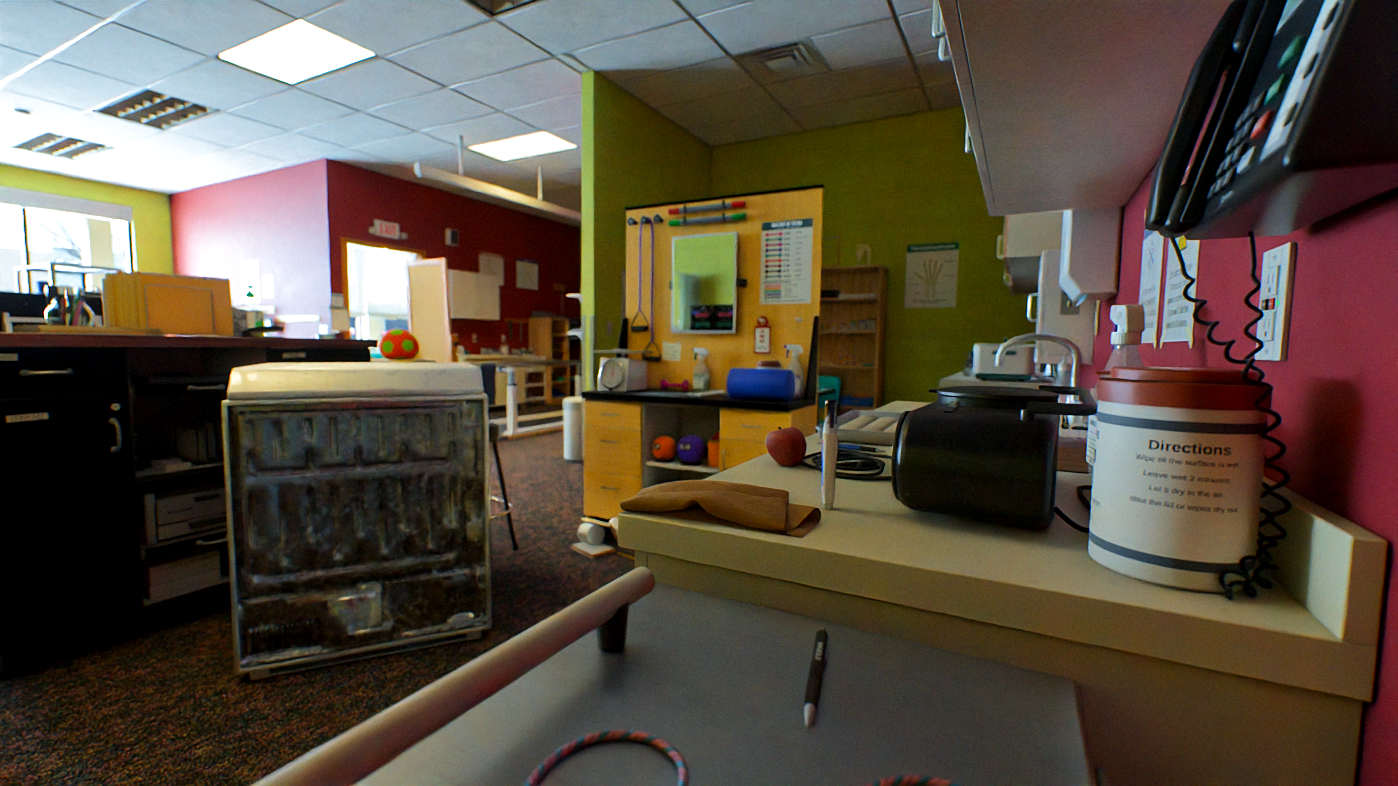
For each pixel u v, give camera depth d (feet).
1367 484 1.442
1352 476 1.508
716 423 11.132
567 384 35.178
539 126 20.202
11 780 4.727
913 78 16.247
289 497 6.126
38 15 13.625
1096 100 3.080
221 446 7.907
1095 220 5.489
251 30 14.166
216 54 15.424
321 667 6.417
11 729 5.340
